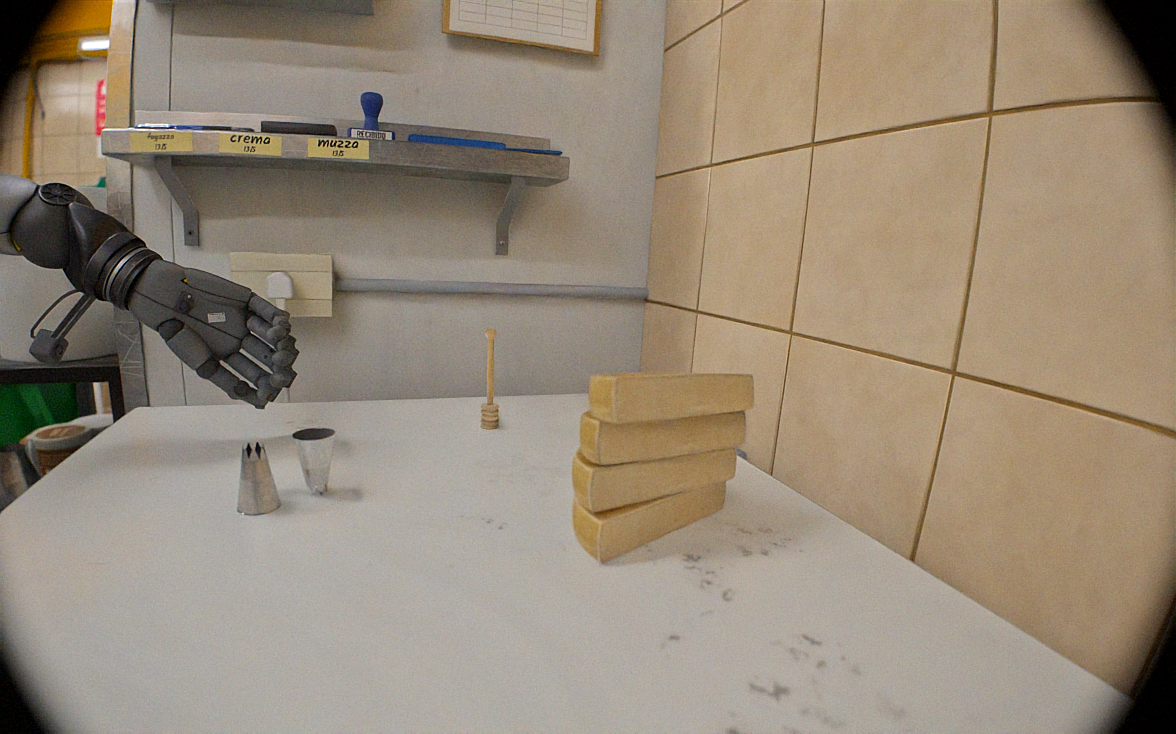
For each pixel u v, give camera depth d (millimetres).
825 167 542
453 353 859
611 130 858
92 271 422
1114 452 305
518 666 260
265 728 209
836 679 257
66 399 1248
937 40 409
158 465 450
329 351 800
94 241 420
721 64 704
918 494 450
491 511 415
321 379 805
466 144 721
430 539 370
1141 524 286
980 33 373
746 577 345
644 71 853
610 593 322
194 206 686
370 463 491
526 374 905
